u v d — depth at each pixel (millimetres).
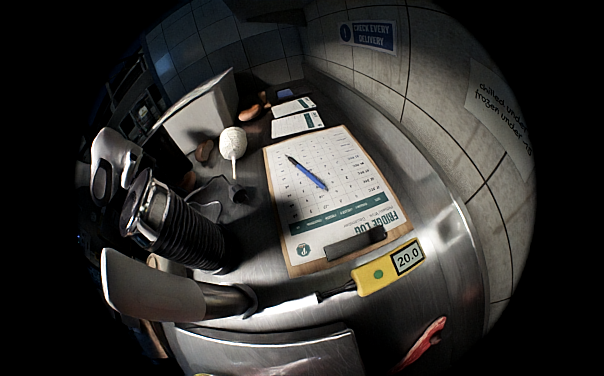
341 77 400
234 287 188
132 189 101
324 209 276
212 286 140
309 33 403
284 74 708
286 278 225
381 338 138
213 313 110
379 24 125
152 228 101
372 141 345
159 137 268
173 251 131
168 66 361
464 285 105
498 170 65
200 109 365
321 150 356
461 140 123
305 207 284
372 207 263
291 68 685
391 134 259
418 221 235
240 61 562
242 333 155
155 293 53
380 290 189
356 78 326
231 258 235
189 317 76
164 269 184
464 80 66
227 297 147
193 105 340
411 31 84
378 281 180
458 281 123
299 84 657
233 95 537
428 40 72
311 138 385
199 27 260
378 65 219
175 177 338
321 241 247
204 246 180
